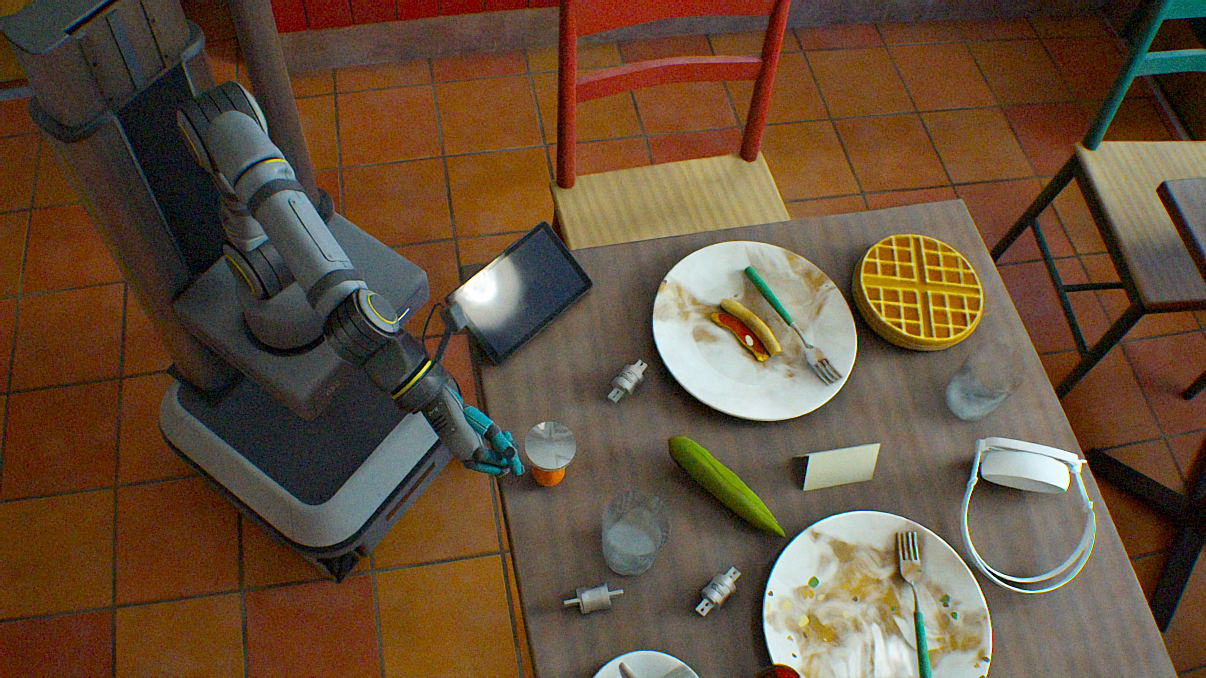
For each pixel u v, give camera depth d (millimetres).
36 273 2151
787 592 1105
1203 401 2158
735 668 1076
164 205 1358
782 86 2559
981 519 1178
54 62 1069
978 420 1246
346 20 2368
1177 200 1460
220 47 2525
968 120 2545
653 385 1245
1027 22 2765
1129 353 2211
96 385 2023
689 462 1157
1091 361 1922
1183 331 2255
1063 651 1101
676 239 1359
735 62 1635
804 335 1284
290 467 1697
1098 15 2812
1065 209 2415
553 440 1103
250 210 1040
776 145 2455
